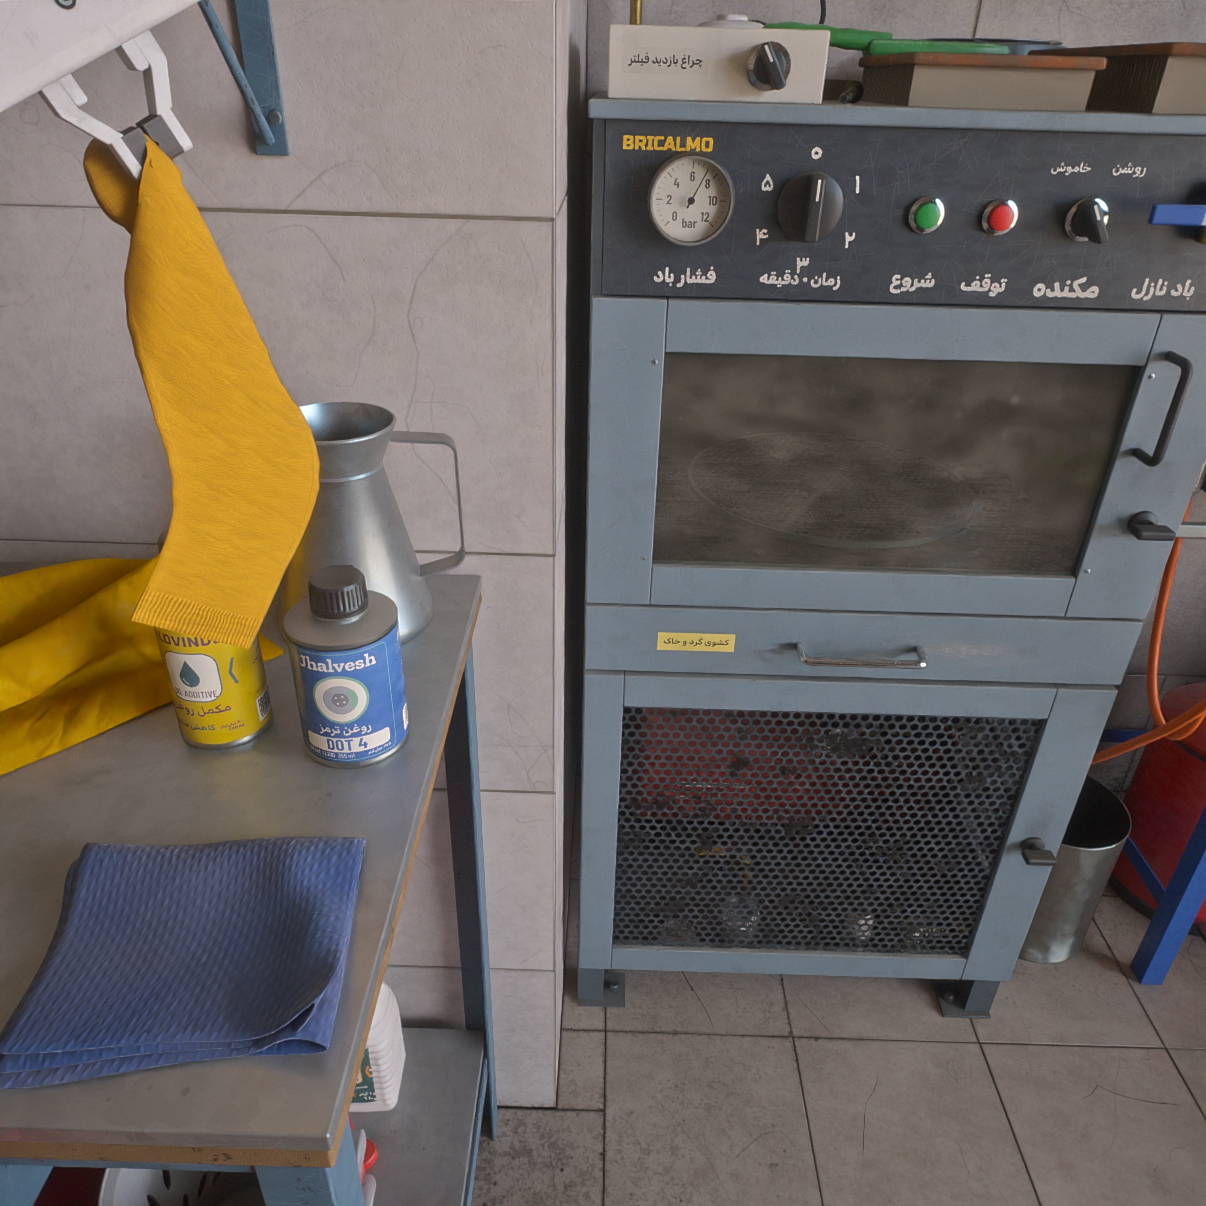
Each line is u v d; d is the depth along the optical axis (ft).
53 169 2.253
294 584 2.349
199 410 1.510
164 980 1.502
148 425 2.576
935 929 4.459
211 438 1.543
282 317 2.421
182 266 1.416
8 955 1.559
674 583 3.361
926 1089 4.297
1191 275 2.808
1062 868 4.598
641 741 3.764
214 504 1.591
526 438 2.577
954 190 2.701
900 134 2.630
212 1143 1.321
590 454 3.117
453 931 3.596
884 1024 4.588
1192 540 5.228
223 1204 2.802
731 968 4.412
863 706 3.624
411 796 1.925
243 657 1.976
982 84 2.660
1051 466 4.082
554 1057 3.988
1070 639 3.453
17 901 1.660
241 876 1.671
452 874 3.440
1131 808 5.237
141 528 2.737
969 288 2.837
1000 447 4.617
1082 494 3.810
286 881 1.644
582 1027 4.533
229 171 2.246
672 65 2.595
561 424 2.894
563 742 3.797
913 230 2.757
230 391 1.536
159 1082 1.371
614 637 3.483
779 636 3.468
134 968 1.523
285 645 2.416
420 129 2.193
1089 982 4.833
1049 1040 4.533
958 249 2.782
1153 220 2.608
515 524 2.711
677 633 3.467
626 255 2.807
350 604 1.868
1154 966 4.756
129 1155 1.346
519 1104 4.162
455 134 2.197
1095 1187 3.932
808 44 2.566
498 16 2.076
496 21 2.081
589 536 3.272
